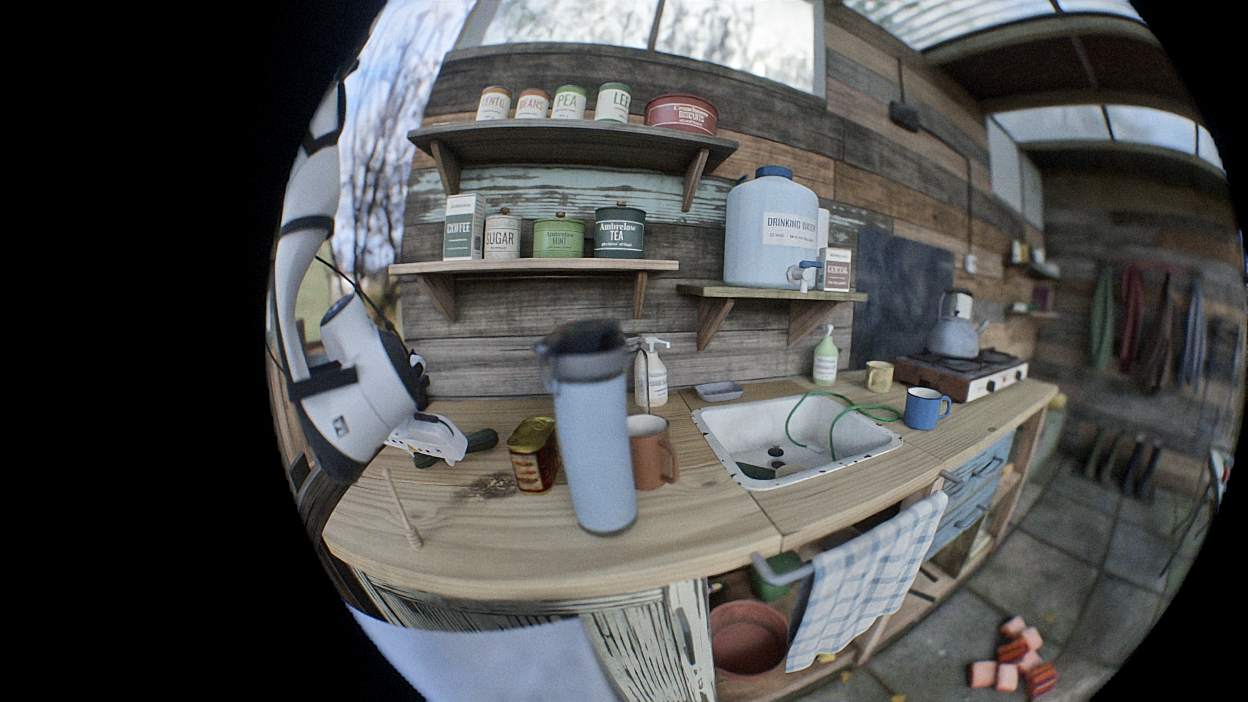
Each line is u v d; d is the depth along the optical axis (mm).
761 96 838
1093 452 1508
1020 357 2035
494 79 502
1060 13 443
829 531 394
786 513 397
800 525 372
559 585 236
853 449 731
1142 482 1041
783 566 903
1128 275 1321
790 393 891
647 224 767
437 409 526
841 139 988
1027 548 1053
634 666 322
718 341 907
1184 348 885
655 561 294
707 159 715
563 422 285
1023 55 851
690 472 483
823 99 931
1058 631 523
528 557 253
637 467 410
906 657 683
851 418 740
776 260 684
